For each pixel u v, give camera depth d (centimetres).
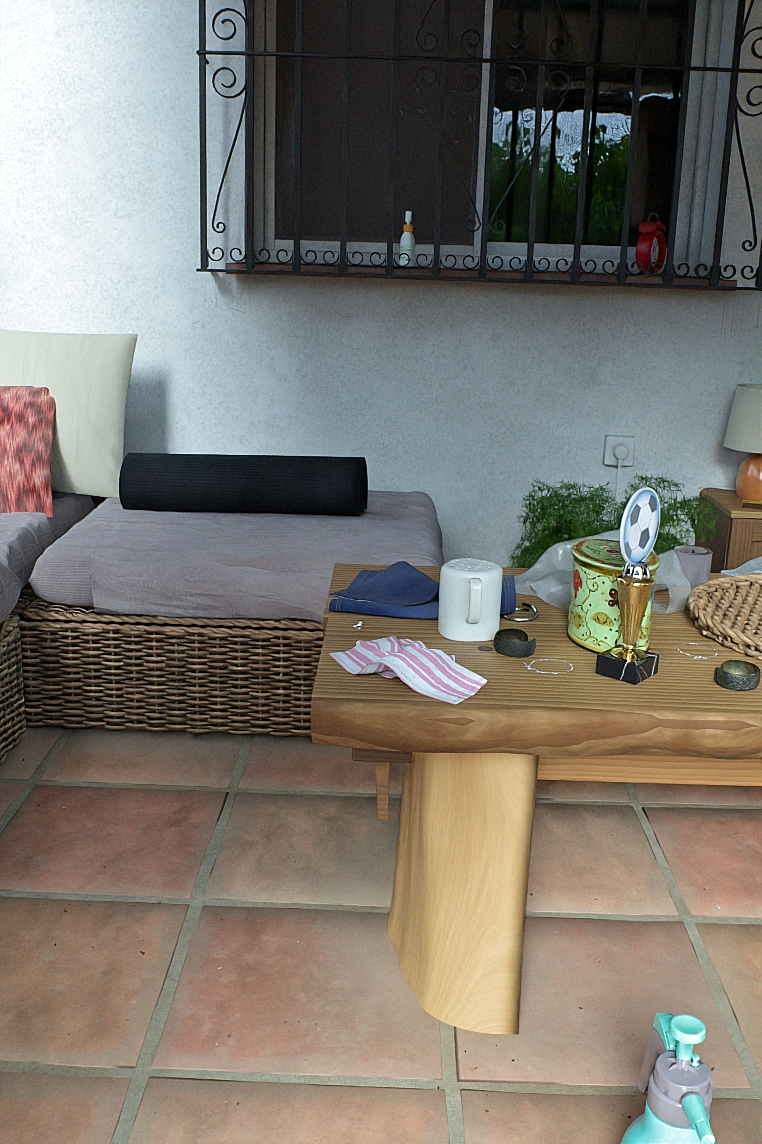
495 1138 137.1
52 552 241.2
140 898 187.1
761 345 315.1
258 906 186.0
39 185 306.5
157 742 247.8
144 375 320.2
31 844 202.7
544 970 171.0
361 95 314.9
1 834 205.8
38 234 310.0
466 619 154.5
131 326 316.5
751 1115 141.9
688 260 325.2
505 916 153.7
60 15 294.6
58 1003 159.5
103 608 238.5
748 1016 161.3
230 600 238.7
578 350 316.4
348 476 270.0
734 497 311.0
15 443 273.3
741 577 182.4
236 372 319.6
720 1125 140.1
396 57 282.4
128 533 254.6
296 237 295.6
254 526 266.4
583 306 313.1
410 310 314.2
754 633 159.9
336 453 325.5
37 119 301.8
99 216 308.5
